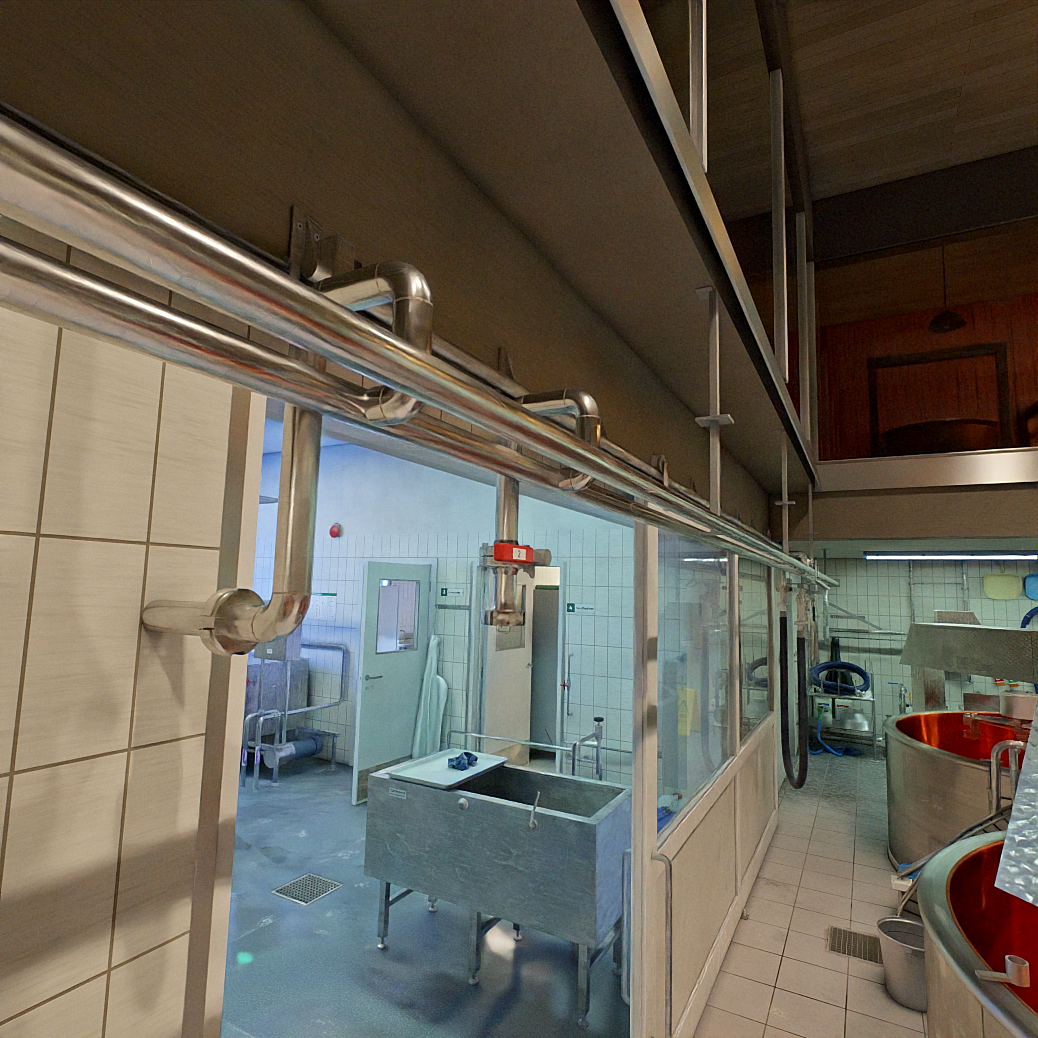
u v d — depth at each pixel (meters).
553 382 1.839
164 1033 0.788
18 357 0.671
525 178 1.466
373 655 5.509
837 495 5.609
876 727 7.968
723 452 4.054
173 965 0.800
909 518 5.325
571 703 5.362
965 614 7.242
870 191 5.746
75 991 0.702
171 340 0.459
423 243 1.306
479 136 1.334
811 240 5.760
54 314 0.400
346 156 1.114
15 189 0.277
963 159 5.363
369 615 5.483
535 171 1.440
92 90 0.744
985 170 5.329
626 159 1.392
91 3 0.746
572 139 1.335
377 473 6.703
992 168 5.306
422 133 1.313
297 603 0.667
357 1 1.033
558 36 1.088
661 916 2.333
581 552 5.467
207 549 0.858
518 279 1.667
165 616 0.754
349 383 0.621
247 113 0.934
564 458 0.792
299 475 0.677
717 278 1.990
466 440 0.792
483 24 1.069
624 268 1.861
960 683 7.600
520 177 1.463
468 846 2.961
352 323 0.450
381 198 1.194
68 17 0.724
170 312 0.459
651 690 2.253
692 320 2.202
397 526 6.493
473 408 0.598
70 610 0.708
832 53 4.354
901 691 7.214
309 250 1.010
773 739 5.075
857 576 8.250
